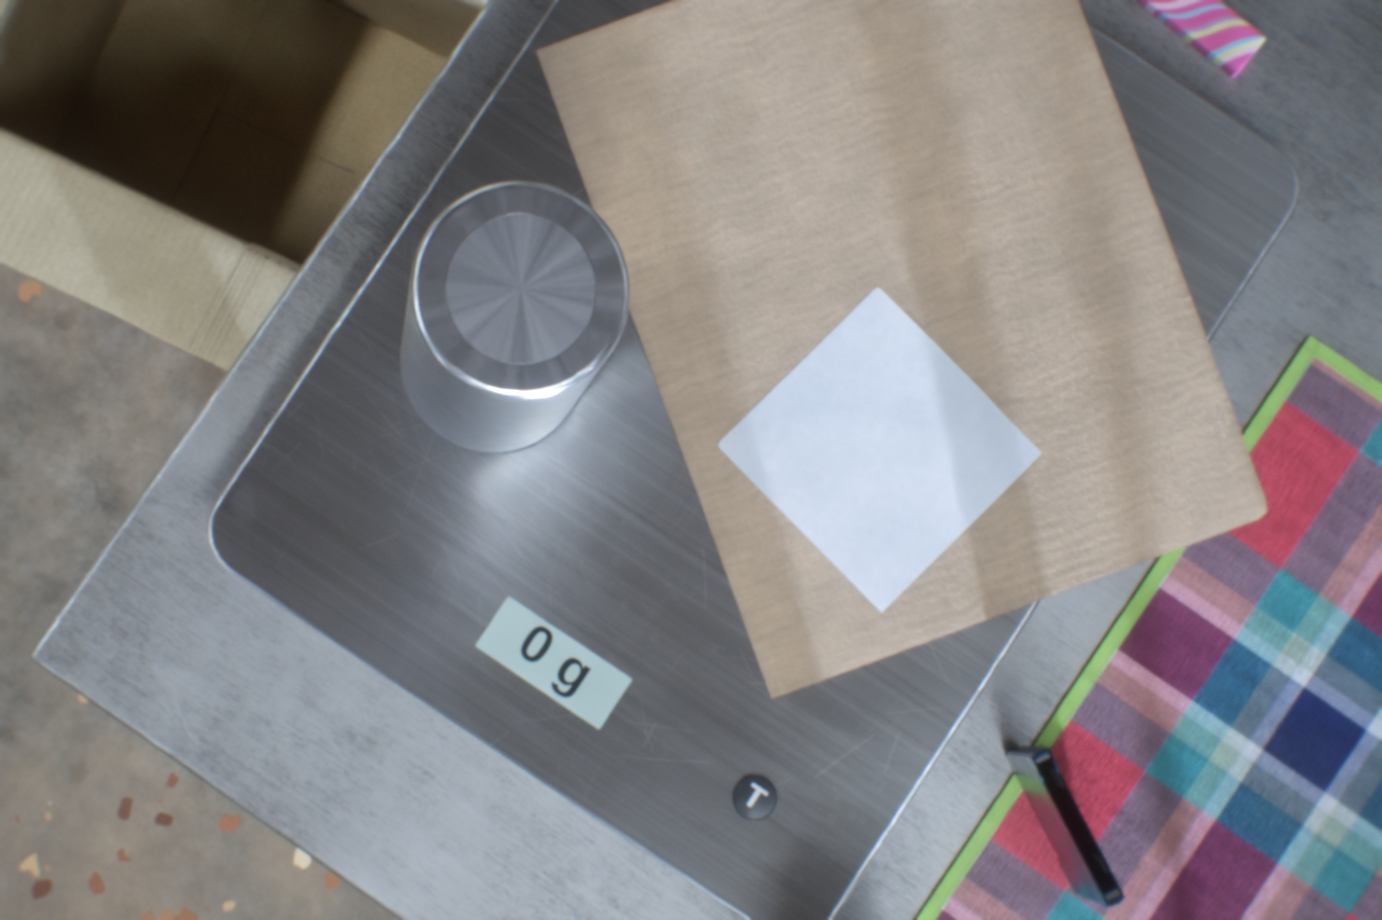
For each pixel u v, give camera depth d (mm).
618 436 1268
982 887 1284
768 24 1277
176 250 1914
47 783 2146
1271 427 1301
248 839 2143
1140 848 1286
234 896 2139
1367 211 1312
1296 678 1292
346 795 1290
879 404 1264
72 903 2139
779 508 1262
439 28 2095
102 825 2143
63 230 1912
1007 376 1265
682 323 1268
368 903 2139
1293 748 1289
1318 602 1295
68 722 2149
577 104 1276
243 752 1292
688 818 1255
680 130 1275
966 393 1262
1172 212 1277
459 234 1051
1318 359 1303
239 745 1292
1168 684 1292
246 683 1294
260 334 1307
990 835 1286
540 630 1261
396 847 1289
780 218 1272
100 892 2139
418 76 2182
